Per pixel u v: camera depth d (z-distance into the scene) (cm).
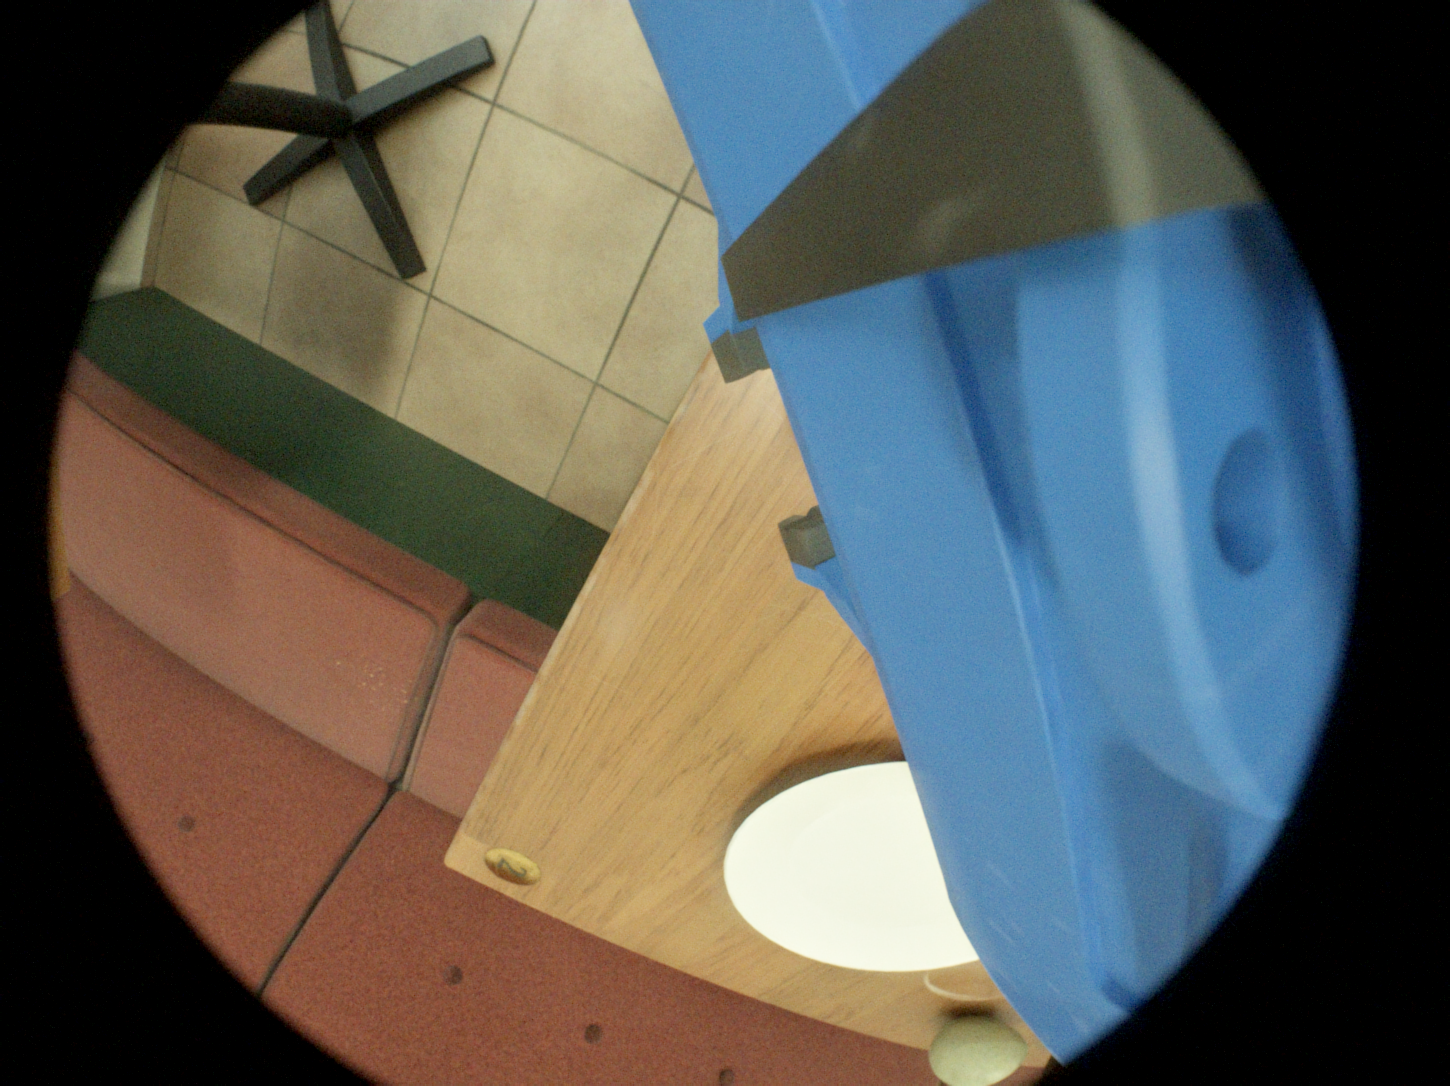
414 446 103.2
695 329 92.7
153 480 65.8
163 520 68.4
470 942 71.6
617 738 30.1
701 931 37.2
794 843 30.8
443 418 106.0
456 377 102.2
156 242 98.2
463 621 70.0
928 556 6.2
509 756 32.1
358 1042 55.5
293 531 67.0
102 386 66.8
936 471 5.5
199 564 70.6
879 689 26.3
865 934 33.4
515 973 71.0
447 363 101.3
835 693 26.7
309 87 83.0
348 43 79.3
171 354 88.3
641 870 35.0
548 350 97.7
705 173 7.4
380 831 77.2
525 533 98.0
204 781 69.6
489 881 38.5
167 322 94.9
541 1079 61.8
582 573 96.4
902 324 5.1
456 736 76.0
